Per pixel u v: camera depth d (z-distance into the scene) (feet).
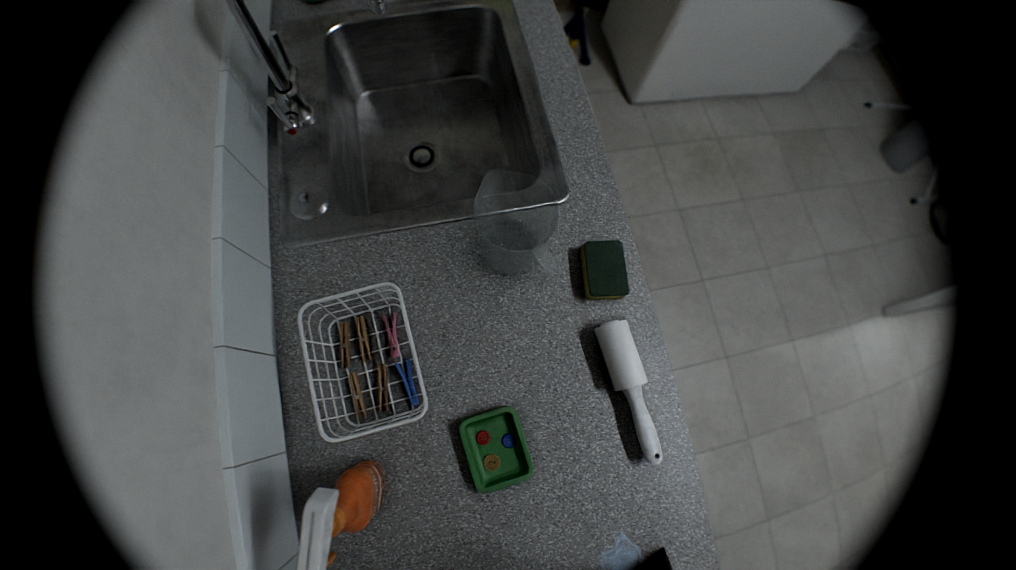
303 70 2.510
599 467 1.972
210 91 1.828
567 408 2.041
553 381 2.073
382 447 1.957
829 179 5.964
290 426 1.962
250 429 1.656
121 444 0.999
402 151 3.121
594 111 6.053
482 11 2.752
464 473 1.942
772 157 6.004
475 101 3.268
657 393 2.077
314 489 1.890
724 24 4.605
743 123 6.144
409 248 2.228
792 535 4.579
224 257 1.709
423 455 1.956
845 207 5.846
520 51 2.606
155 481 1.097
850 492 4.726
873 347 5.267
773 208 5.764
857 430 4.950
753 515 4.643
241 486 1.488
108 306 1.059
